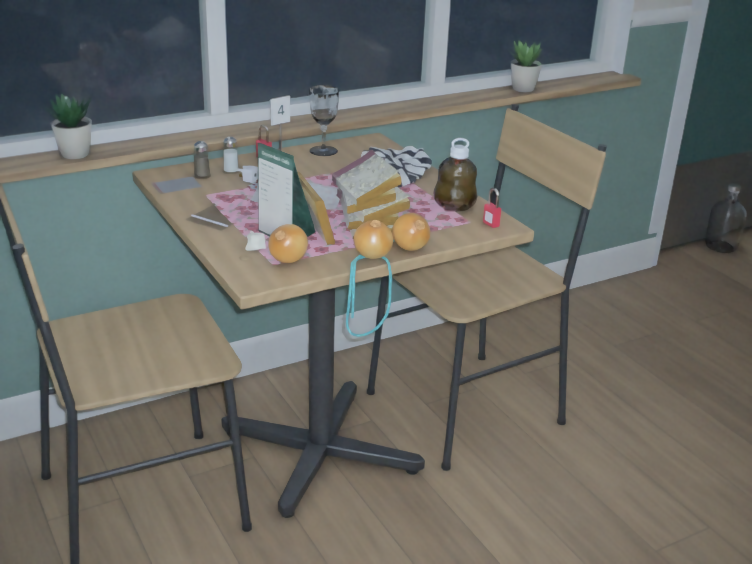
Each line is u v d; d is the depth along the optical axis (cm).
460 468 255.1
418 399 282.1
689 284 351.3
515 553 228.3
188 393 280.7
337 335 300.7
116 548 225.3
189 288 267.5
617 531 236.1
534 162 256.4
